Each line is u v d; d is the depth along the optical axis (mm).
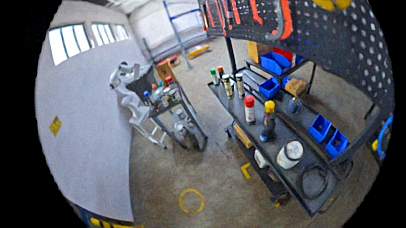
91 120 1166
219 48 5526
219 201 1020
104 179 825
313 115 628
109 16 2327
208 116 2221
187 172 1439
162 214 895
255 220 695
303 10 222
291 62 1058
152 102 1286
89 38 1335
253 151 1265
